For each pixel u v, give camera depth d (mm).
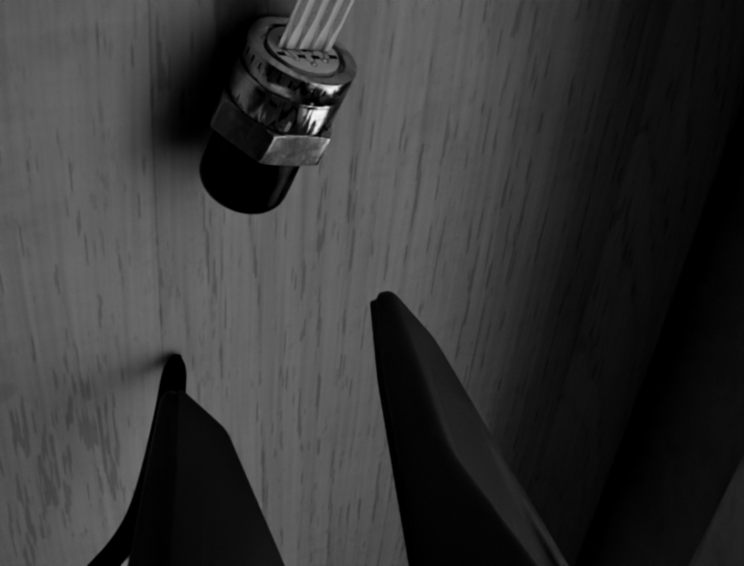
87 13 223
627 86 302
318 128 239
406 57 265
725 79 316
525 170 307
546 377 376
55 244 257
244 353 308
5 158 237
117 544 287
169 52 237
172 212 266
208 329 296
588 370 384
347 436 352
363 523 388
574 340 369
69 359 282
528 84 286
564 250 336
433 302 327
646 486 441
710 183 345
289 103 233
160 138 251
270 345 310
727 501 349
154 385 301
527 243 327
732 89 320
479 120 287
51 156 242
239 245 282
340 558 397
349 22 251
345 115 269
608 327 372
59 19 221
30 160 240
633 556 462
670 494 429
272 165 242
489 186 305
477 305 336
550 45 281
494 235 319
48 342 276
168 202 263
